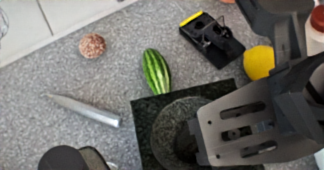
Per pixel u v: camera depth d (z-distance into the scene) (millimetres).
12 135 630
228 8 722
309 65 276
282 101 284
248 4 330
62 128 628
